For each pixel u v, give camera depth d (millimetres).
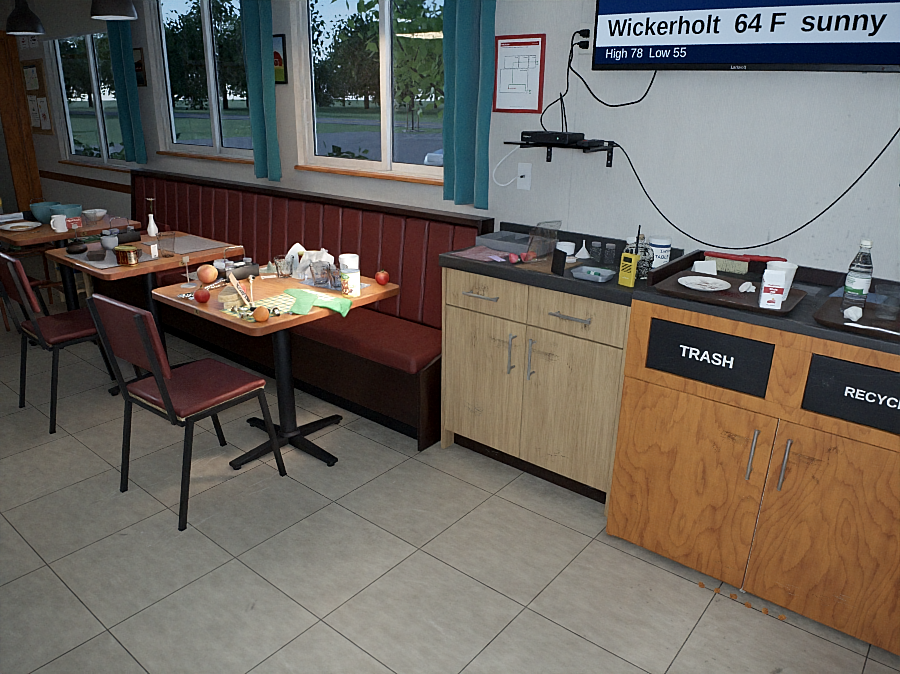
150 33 4495
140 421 3238
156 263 3180
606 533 2460
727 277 2200
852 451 1812
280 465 2768
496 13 2758
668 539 2268
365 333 3158
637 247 2254
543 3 2614
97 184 5541
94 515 2502
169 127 4689
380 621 2026
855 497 1837
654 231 2580
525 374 2629
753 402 1956
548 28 2630
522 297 2539
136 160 4676
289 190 3833
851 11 1915
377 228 3403
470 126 2861
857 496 1833
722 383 2006
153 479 2751
